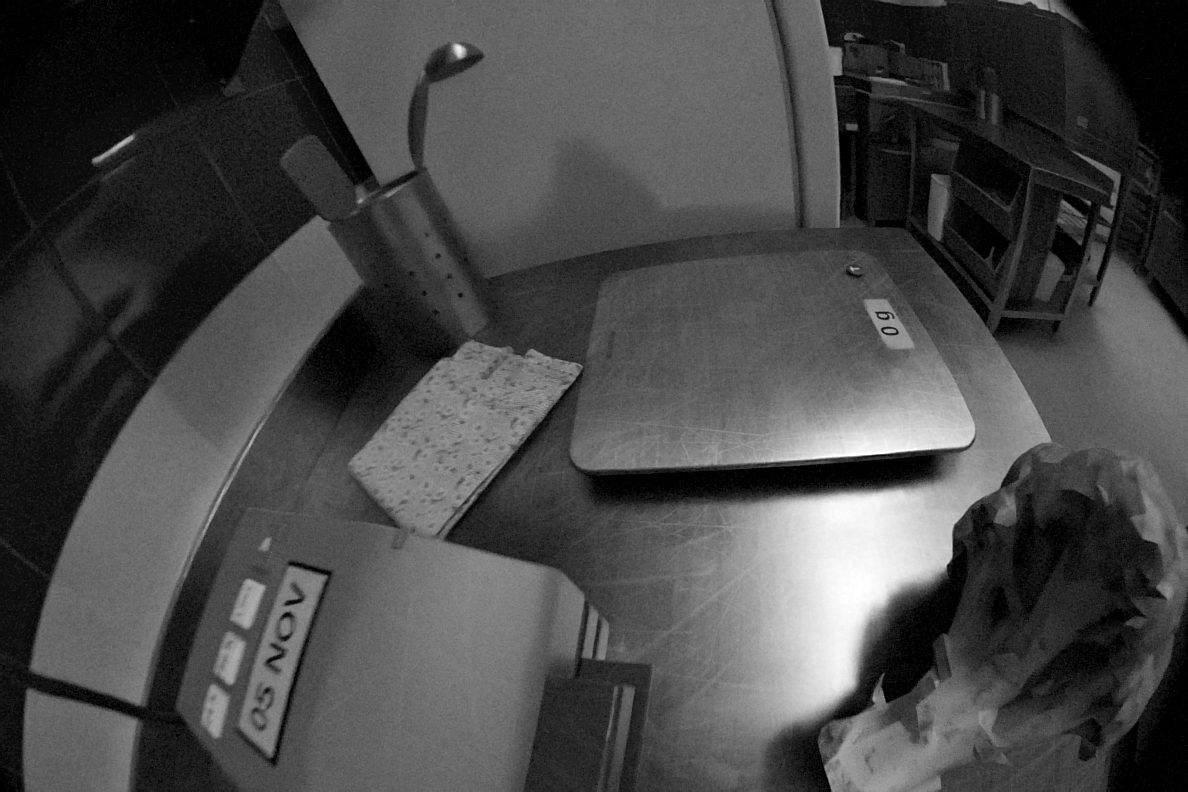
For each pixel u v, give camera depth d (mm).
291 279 379
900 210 1541
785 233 379
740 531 211
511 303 450
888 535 174
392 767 90
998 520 85
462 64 294
